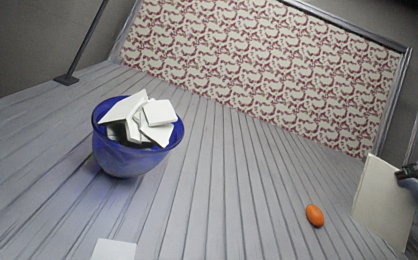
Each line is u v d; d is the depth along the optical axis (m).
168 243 0.409
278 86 1.225
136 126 0.514
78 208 0.405
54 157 0.484
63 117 0.612
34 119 0.564
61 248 0.340
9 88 1.295
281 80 1.230
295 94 1.229
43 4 1.357
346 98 1.252
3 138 0.482
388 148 1.420
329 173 0.929
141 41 1.185
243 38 1.234
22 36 1.330
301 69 1.246
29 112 0.580
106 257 0.347
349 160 1.157
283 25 1.262
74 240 0.356
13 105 0.592
